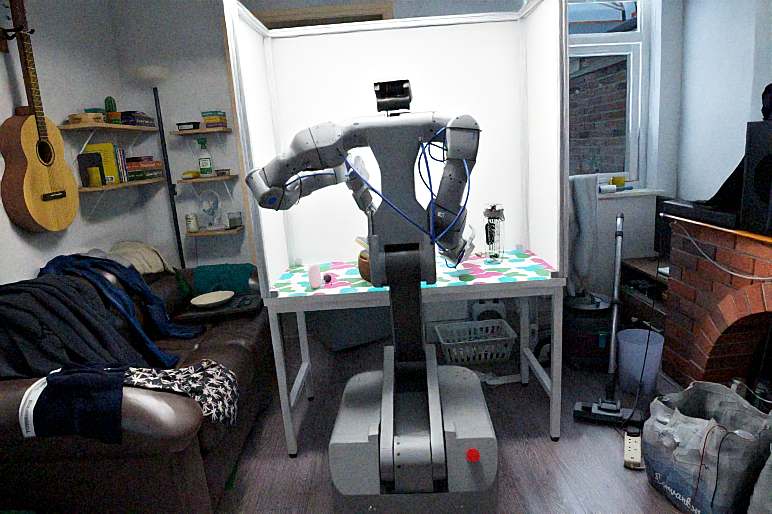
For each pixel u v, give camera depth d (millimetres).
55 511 1386
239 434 1961
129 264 2201
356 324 3065
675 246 2317
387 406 1585
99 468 1357
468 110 2217
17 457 1322
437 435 1471
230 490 1852
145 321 2187
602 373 2549
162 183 3013
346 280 2030
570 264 2669
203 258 3126
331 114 2224
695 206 2102
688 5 2816
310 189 1708
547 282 1843
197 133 2858
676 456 1532
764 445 1370
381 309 3133
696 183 2909
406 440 1465
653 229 3174
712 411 1691
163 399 1394
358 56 2167
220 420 1638
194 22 2810
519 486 1762
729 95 2558
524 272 1951
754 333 1911
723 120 2624
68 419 1289
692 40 2816
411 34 2145
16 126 1866
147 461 1356
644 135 3158
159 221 3065
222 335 2205
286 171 1577
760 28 1919
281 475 1924
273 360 2656
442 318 3023
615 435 2012
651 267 2937
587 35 3018
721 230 1918
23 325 1506
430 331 3039
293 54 2166
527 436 2061
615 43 3027
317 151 1544
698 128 2844
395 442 1461
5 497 1372
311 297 1860
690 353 2259
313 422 2296
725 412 1653
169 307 2433
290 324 3654
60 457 1329
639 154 3188
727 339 1926
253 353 2178
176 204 3044
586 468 1826
